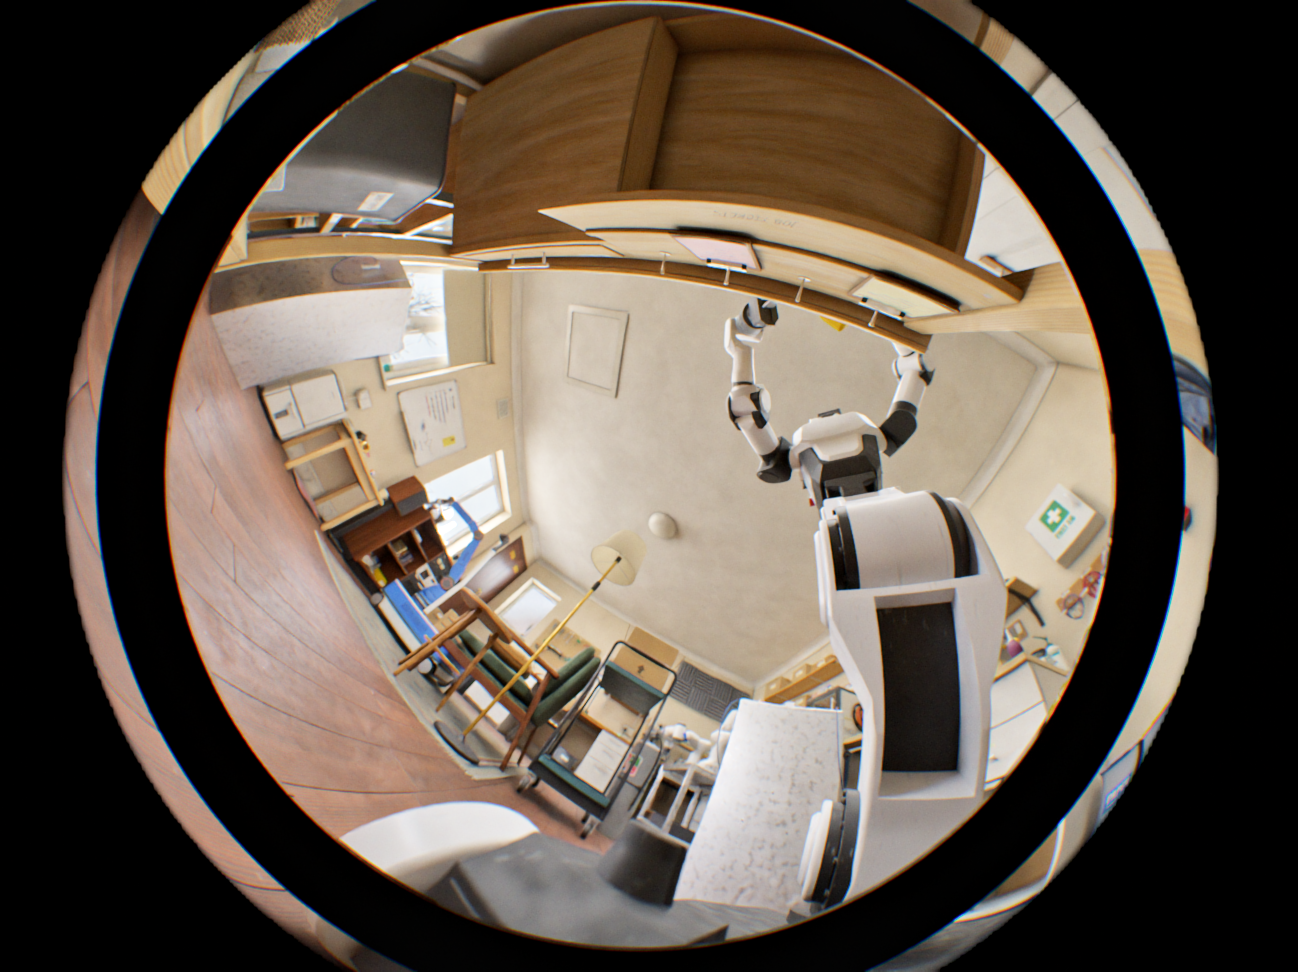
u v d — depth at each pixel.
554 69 0.254
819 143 0.263
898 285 0.200
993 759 0.260
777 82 0.221
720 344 1.848
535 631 3.662
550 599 4.341
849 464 0.619
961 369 1.102
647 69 0.228
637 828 0.095
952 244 0.210
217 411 0.302
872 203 0.278
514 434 3.386
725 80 0.253
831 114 0.221
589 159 0.347
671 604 3.440
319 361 0.819
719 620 3.130
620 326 2.137
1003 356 0.909
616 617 4.140
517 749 1.991
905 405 0.664
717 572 2.804
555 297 2.313
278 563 0.411
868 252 0.183
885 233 0.143
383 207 0.333
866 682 0.169
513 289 2.424
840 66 0.151
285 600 0.351
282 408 0.988
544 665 1.331
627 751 1.285
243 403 0.539
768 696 2.558
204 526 0.164
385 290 0.817
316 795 0.095
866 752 0.153
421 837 0.063
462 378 2.408
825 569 0.268
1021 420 0.940
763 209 0.182
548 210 0.272
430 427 2.292
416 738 0.491
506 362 2.805
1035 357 0.766
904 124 0.169
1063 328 0.073
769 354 1.714
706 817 0.597
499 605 3.864
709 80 0.262
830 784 0.534
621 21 0.178
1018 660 0.366
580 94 0.278
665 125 0.348
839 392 1.584
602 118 0.296
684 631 3.588
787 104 0.242
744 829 0.516
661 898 0.060
